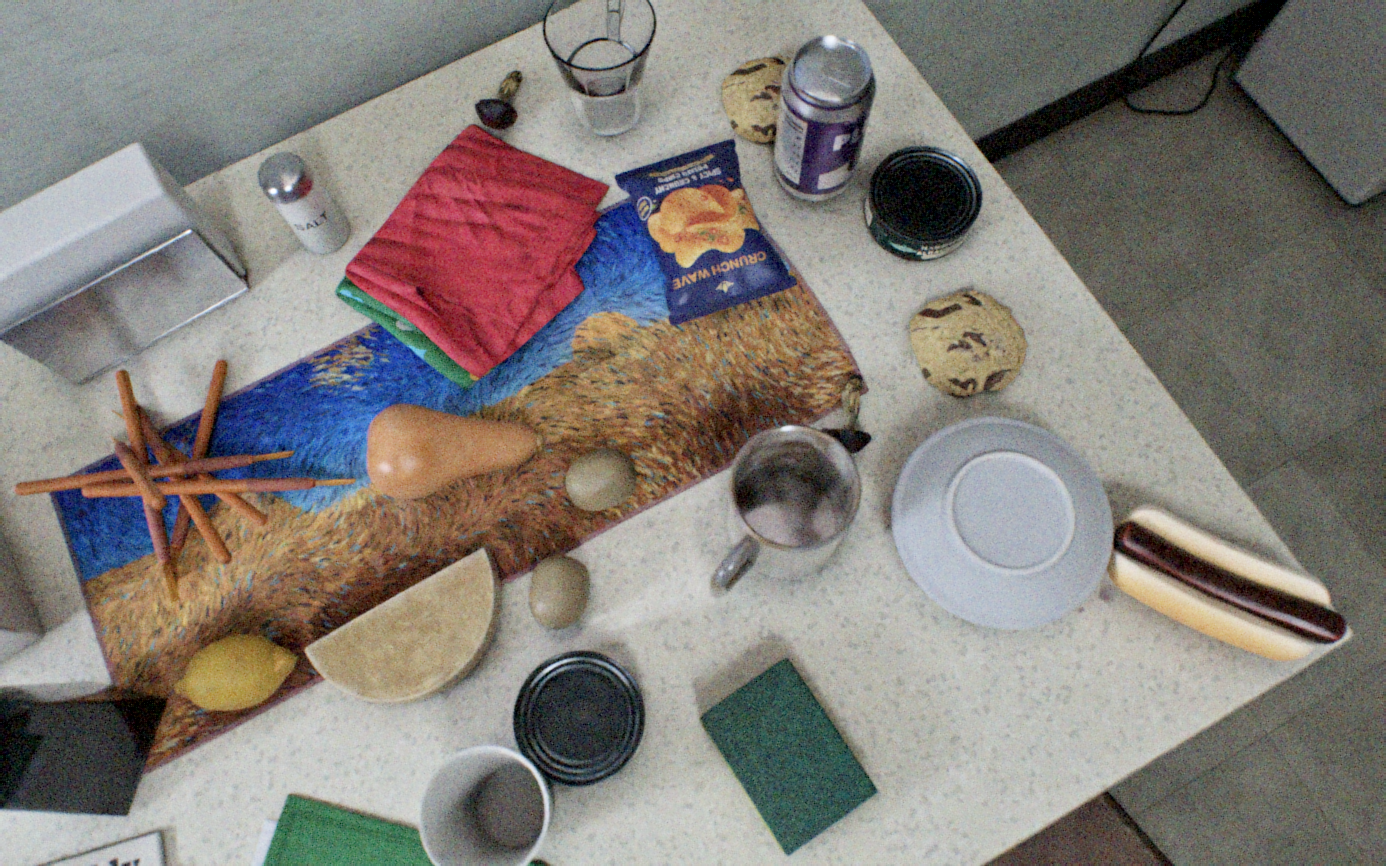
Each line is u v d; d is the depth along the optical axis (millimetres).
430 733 620
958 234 681
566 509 663
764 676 590
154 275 659
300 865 594
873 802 595
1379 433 1415
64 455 693
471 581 619
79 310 647
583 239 720
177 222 643
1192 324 1483
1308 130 1518
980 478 595
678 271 671
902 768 600
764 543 553
